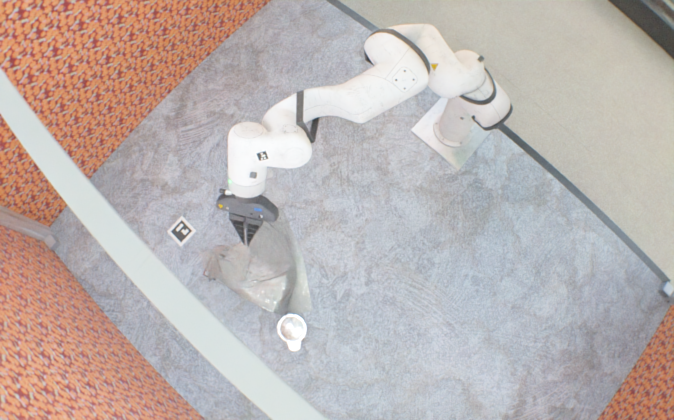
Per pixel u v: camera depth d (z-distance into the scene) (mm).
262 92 1607
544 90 2558
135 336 1434
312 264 1481
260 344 1430
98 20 1109
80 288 1438
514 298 1451
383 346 1426
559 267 1469
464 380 1399
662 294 1431
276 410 466
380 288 1463
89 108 1319
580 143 2489
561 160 2467
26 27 920
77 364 997
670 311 1406
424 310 1447
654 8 2428
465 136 1525
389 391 1396
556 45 2626
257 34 1659
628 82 2577
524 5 2688
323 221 1509
